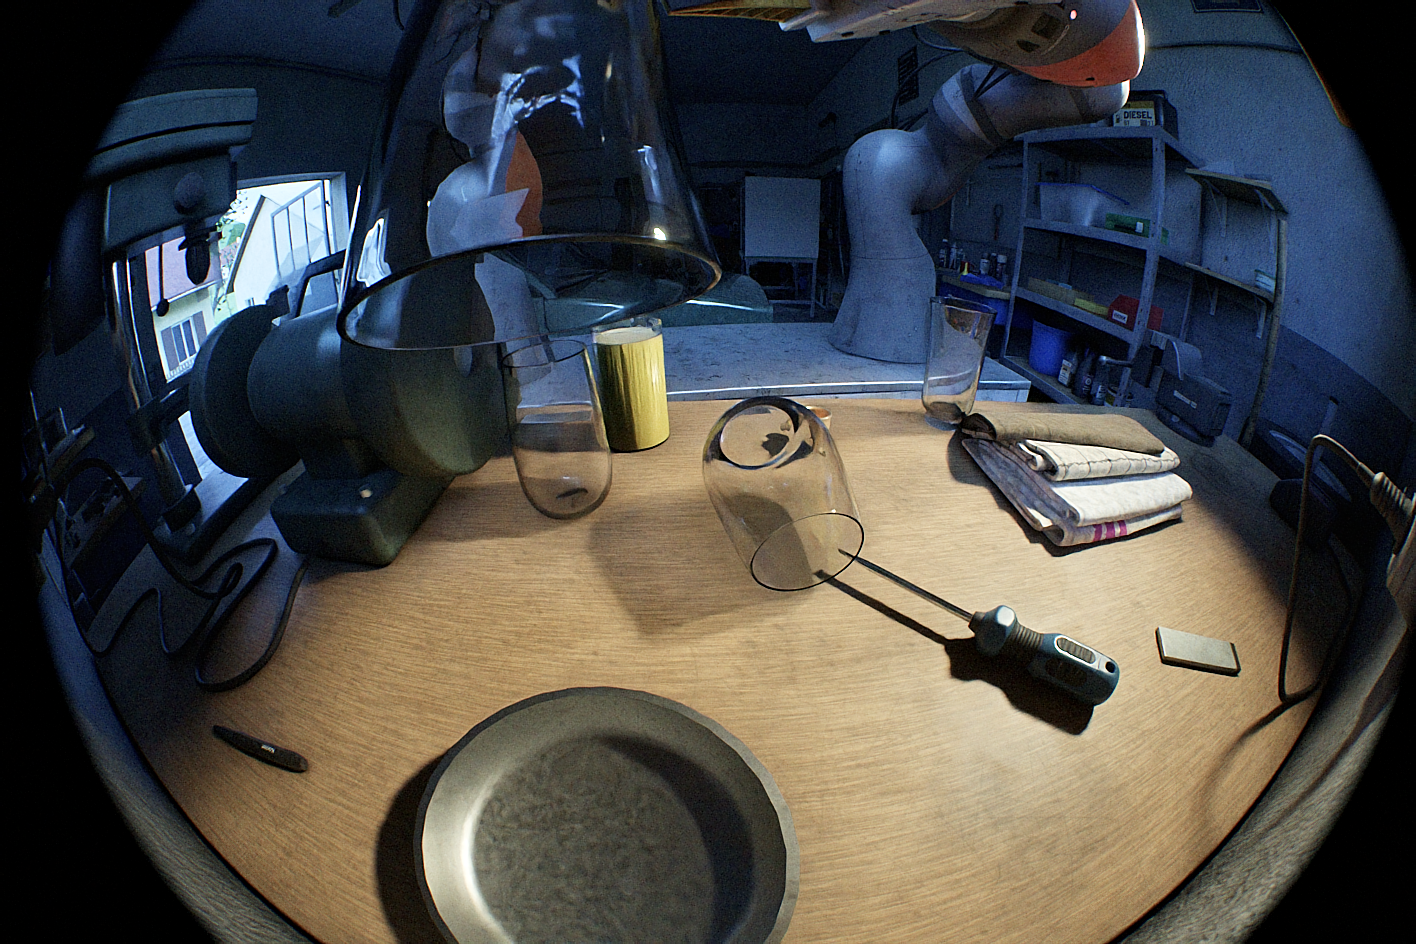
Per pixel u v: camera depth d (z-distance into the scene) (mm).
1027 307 1999
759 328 948
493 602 258
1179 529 288
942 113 468
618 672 220
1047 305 1614
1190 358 473
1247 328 734
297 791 103
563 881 110
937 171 594
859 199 648
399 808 124
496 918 86
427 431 227
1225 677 140
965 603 255
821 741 183
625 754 169
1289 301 488
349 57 1792
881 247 678
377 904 72
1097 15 75
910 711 193
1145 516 291
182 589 182
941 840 128
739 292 2159
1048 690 187
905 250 668
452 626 236
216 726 98
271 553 257
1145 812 97
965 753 166
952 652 223
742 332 915
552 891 105
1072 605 238
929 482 382
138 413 147
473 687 200
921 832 134
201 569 216
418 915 77
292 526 248
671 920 100
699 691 211
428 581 268
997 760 158
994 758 159
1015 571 275
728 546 314
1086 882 81
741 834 137
